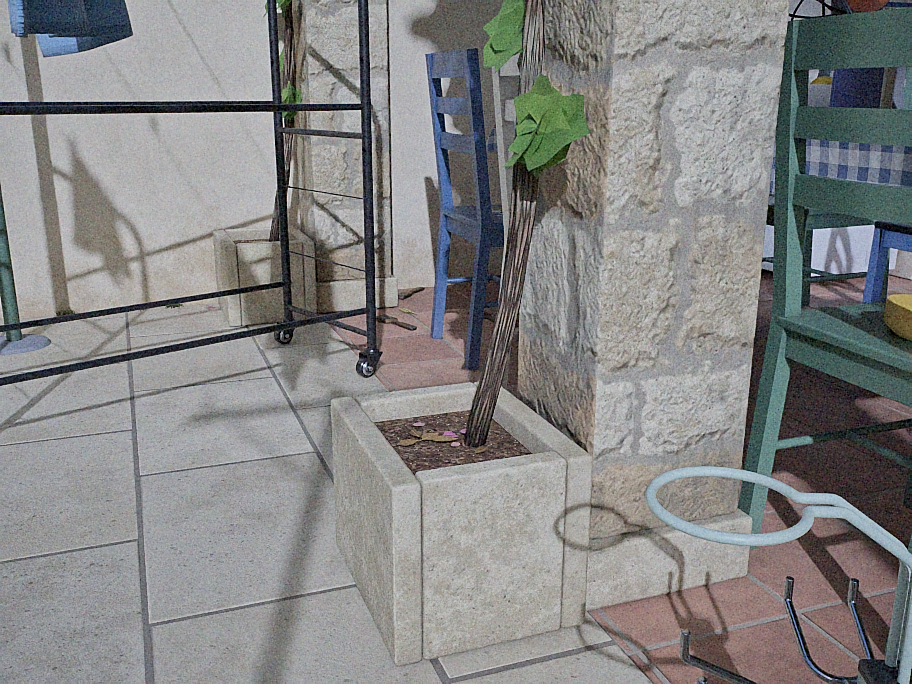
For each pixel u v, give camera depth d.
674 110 1.305
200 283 3.533
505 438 1.527
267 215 3.556
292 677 1.315
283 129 2.794
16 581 1.568
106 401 2.458
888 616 1.475
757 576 1.591
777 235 1.541
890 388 1.371
